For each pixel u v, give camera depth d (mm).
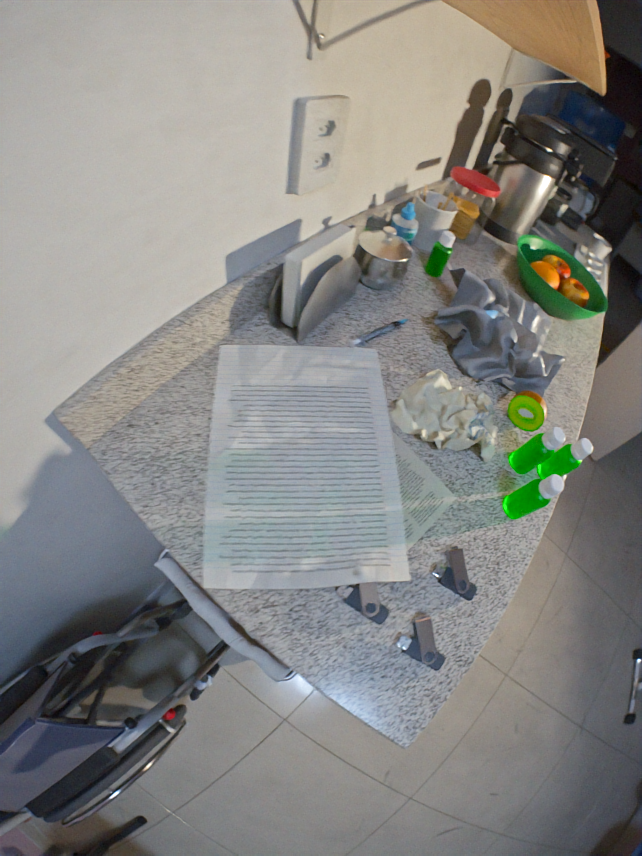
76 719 480
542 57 340
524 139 485
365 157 427
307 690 980
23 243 186
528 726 898
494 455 417
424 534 364
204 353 447
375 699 280
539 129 434
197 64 174
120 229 250
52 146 150
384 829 701
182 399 413
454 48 325
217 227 338
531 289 556
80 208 206
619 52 742
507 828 639
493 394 462
